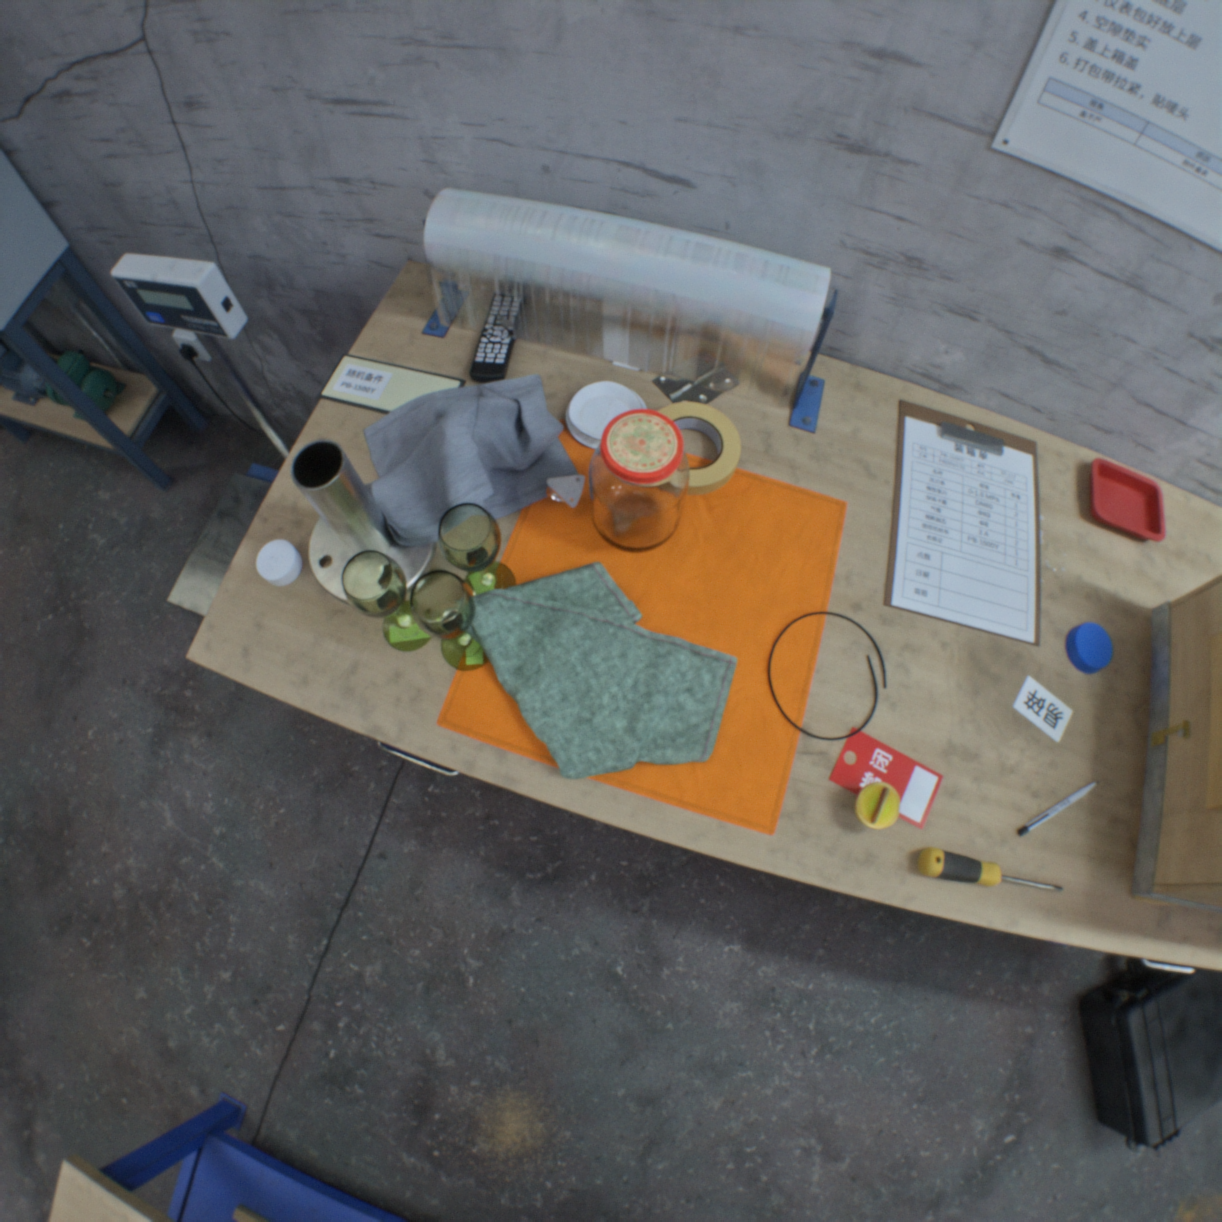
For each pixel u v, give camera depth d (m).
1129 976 1.236
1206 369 0.674
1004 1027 1.260
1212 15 0.339
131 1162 0.855
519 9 0.608
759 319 0.746
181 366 1.673
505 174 0.841
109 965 1.349
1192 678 0.639
